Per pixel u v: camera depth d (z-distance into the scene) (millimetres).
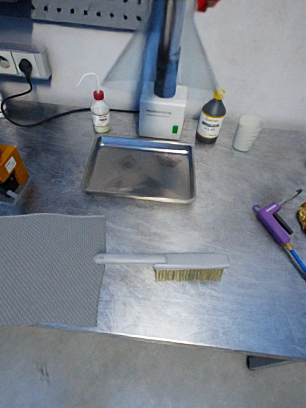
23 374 1158
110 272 561
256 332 504
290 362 932
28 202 662
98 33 765
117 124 884
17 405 1091
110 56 814
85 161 765
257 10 680
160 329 497
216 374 1200
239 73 812
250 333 502
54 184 704
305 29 702
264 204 704
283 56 760
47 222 627
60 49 813
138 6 688
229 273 575
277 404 1144
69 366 1187
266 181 758
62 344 1239
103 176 730
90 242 601
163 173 751
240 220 666
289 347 491
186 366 1213
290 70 789
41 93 944
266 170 787
